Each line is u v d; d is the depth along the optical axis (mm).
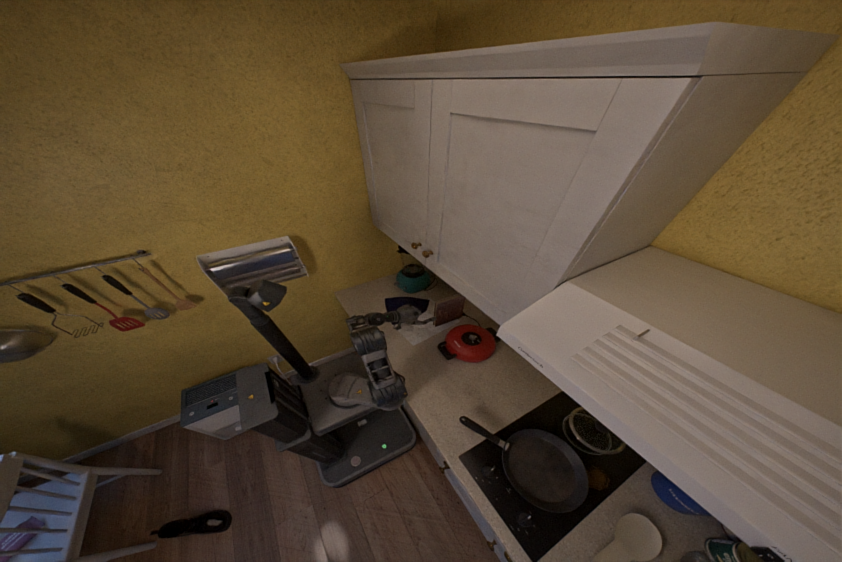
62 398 1241
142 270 944
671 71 288
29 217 769
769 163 459
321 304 1606
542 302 549
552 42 347
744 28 260
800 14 379
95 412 1391
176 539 1302
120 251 933
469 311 1431
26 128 657
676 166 412
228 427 1546
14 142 663
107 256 925
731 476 333
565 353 482
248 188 978
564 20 603
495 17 724
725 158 484
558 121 407
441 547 1265
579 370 459
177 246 1006
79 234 848
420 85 620
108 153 752
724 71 295
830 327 442
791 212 463
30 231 791
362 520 1346
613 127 354
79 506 1107
